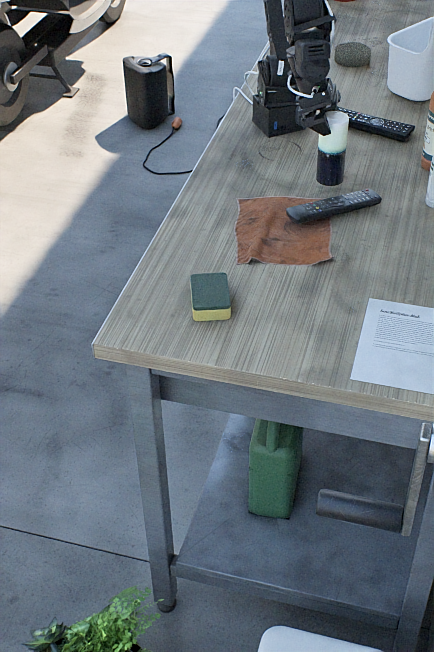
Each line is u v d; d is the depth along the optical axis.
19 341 2.731
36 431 2.440
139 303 1.512
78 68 4.251
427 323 1.458
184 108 3.913
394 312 1.481
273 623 1.981
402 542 1.894
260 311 1.490
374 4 2.546
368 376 1.364
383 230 1.668
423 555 1.604
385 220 1.694
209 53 4.361
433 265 1.581
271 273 1.571
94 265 3.027
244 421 2.173
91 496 2.264
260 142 1.935
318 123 1.674
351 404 1.360
